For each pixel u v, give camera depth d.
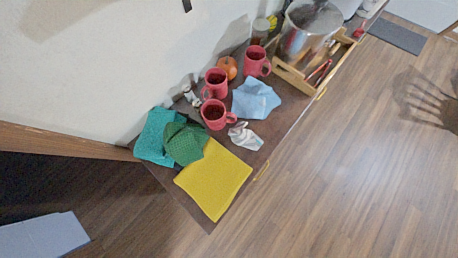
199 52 0.459
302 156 1.285
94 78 0.279
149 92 0.407
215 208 0.398
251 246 1.057
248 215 1.126
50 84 0.236
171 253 1.045
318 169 1.245
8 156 1.297
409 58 1.676
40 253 0.827
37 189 1.199
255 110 0.477
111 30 0.252
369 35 1.810
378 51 1.716
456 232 1.081
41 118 0.256
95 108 0.318
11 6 0.167
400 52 1.709
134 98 0.381
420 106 1.455
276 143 0.467
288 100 0.522
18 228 0.843
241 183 0.420
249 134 0.453
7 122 0.224
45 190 1.196
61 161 1.279
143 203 1.159
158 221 1.115
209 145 0.452
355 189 1.188
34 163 1.274
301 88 0.524
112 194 1.183
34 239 0.855
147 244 1.064
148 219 1.120
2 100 0.207
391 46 1.743
